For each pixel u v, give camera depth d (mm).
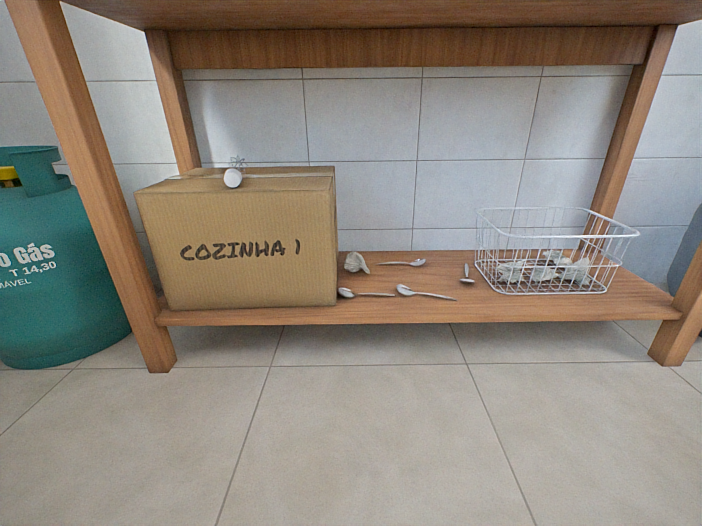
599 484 498
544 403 635
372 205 946
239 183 598
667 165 903
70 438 577
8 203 635
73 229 675
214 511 469
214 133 858
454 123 852
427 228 978
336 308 700
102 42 769
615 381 685
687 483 498
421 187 924
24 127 848
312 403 641
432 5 573
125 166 893
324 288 686
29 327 665
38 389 680
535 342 801
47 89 476
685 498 479
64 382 697
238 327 869
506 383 683
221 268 656
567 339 811
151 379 703
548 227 980
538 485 497
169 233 620
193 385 686
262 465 529
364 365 735
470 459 535
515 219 968
